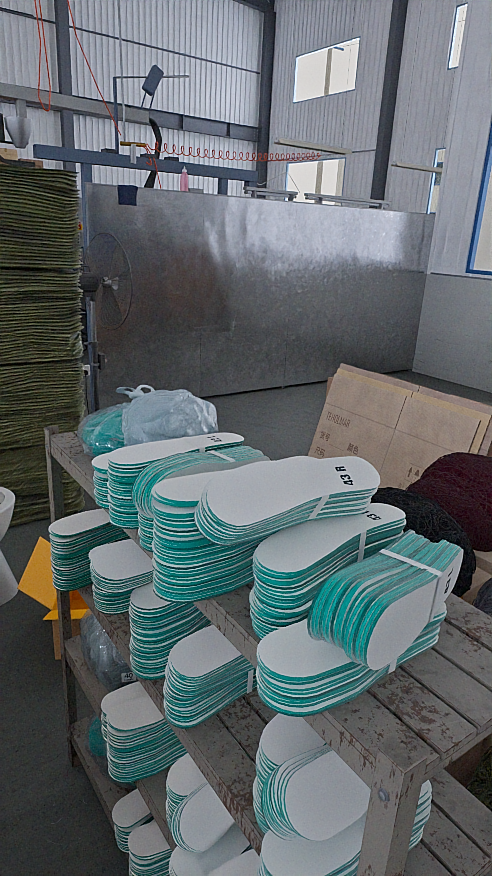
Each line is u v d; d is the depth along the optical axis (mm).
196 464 909
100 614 1302
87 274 3840
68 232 2795
